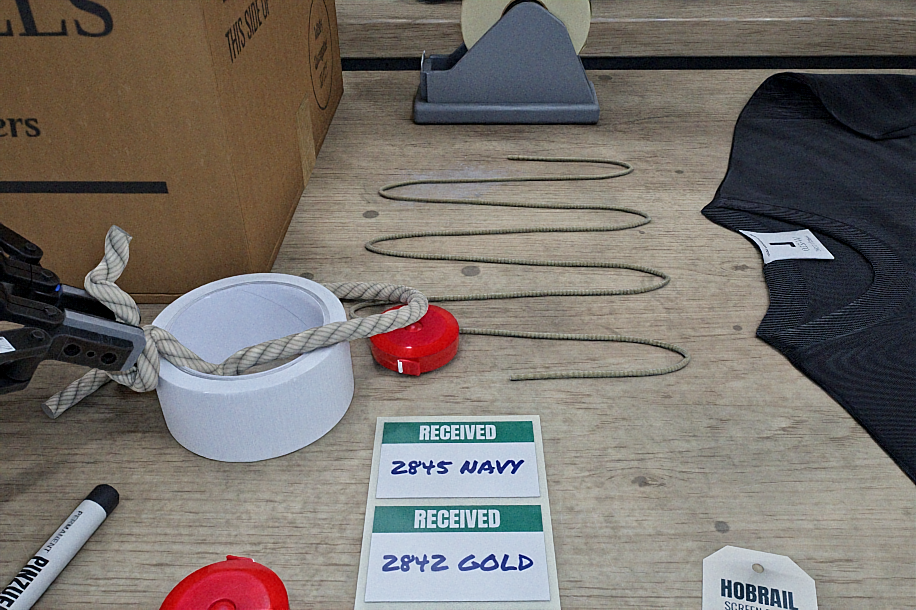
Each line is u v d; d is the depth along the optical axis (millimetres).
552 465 400
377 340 459
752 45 859
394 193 631
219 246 490
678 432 417
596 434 417
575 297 515
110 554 362
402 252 556
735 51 863
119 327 368
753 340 477
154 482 396
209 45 423
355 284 508
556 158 670
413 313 430
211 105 439
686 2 891
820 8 864
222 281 454
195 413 390
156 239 489
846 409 428
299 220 600
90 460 409
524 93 722
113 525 375
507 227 586
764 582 344
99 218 482
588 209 606
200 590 329
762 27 848
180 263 498
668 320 494
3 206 480
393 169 665
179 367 394
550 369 459
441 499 383
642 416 427
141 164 460
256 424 392
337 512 379
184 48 421
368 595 341
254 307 459
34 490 393
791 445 408
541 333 480
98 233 488
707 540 363
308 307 448
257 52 509
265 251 530
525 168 662
